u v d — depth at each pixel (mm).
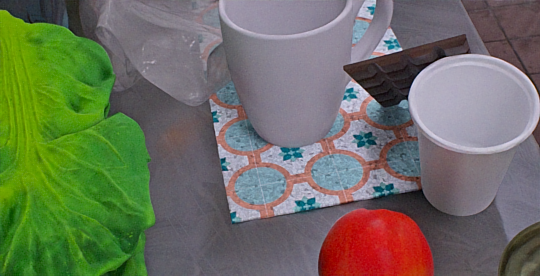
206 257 466
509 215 472
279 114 494
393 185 495
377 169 506
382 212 402
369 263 385
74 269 372
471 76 450
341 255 393
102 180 405
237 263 461
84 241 382
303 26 534
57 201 399
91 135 415
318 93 484
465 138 487
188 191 509
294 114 493
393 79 472
